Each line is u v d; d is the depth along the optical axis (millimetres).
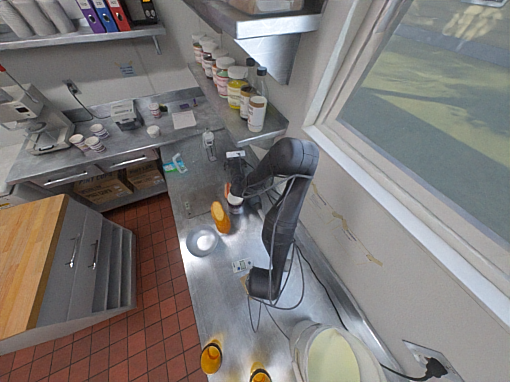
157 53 1345
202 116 1533
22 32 915
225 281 762
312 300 722
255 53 476
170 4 1162
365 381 478
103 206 1743
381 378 436
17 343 816
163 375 1196
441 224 365
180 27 1276
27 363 1227
